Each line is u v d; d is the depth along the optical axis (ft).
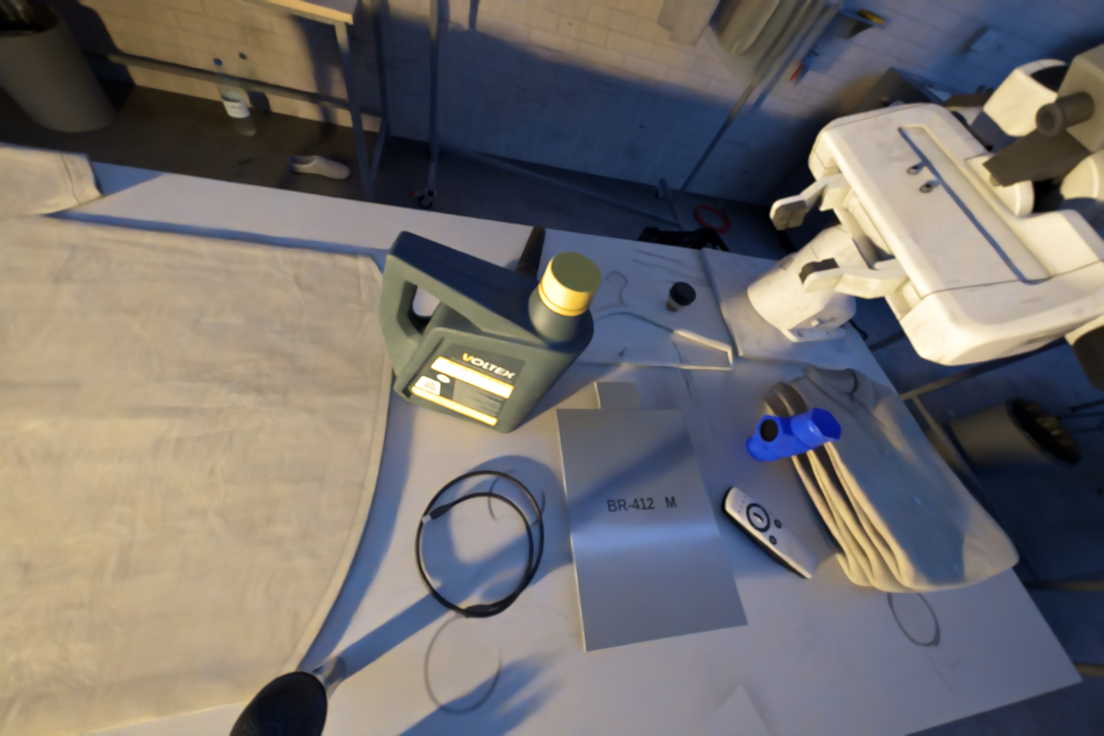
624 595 1.387
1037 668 1.720
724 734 1.300
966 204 0.763
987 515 1.711
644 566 1.457
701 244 7.215
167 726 1.009
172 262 1.677
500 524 1.462
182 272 1.664
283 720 0.675
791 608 1.579
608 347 2.070
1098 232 0.712
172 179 1.925
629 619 1.351
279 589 1.194
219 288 1.668
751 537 1.663
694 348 2.235
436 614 1.269
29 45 4.496
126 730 0.989
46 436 1.250
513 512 1.496
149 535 1.186
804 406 2.021
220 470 1.318
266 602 1.171
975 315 0.661
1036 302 0.641
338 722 1.088
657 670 1.345
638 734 1.241
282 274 1.782
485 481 1.531
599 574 1.402
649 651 1.369
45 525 1.141
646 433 1.771
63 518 1.159
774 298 2.398
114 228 1.691
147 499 1.230
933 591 1.790
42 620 1.043
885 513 1.595
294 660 1.118
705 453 1.869
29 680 0.984
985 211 0.746
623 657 1.339
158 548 1.175
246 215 1.923
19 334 1.386
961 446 5.885
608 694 1.275
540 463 1.628
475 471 1.526
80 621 1.059
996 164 0.731
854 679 1.498
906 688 1.530
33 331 1.402
